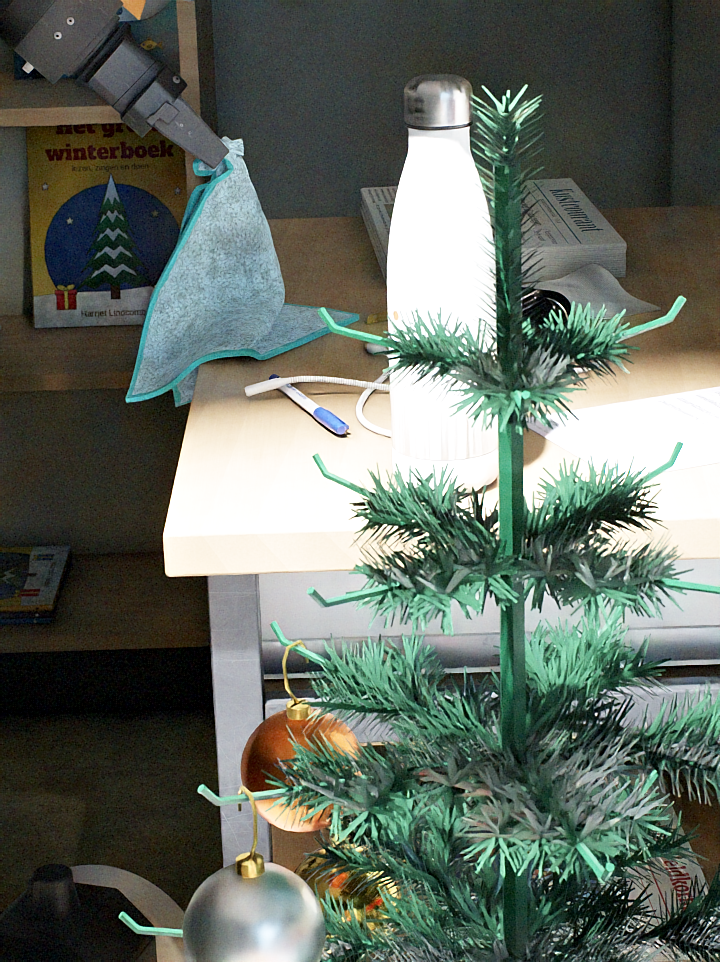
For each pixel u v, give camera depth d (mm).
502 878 1061
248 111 3023
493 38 2994
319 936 941
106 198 3005
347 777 939
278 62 3002
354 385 1682
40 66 1796
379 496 997
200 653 2959
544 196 2180
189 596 3043
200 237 1850
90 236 3009
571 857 888
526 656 1064
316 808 938
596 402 1648
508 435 940
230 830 1506
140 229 3008
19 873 2580
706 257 2057
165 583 3091
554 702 1015
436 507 983
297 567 1424
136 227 3008
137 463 3167
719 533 1419
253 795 932
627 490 999
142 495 3183
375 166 3049
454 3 2979
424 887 1080
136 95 1786
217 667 1468
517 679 976
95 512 3190
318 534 1417
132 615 2986
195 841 2640
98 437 3154
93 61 1789
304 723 1079
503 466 946
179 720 2957
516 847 902
